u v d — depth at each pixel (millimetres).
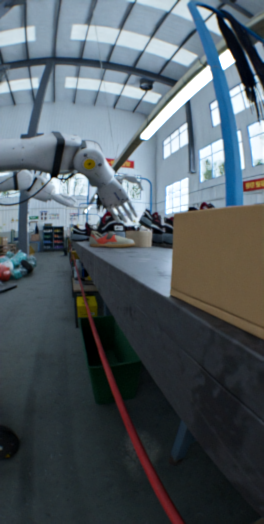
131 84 7792
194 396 77
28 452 497
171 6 2116
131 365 829
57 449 548
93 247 616
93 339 1333
